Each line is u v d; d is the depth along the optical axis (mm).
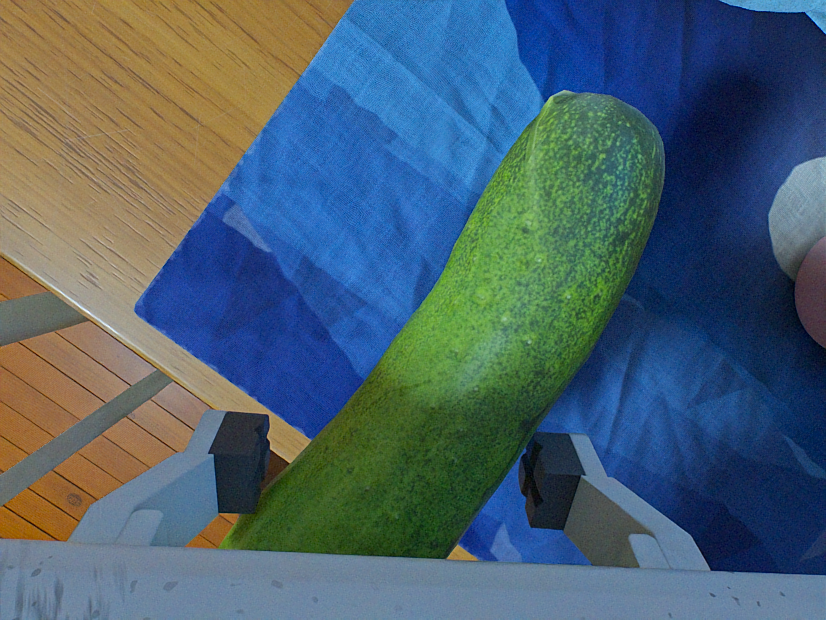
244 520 132
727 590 90
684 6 238
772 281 257
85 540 94
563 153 112
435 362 118
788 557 274
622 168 110
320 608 79
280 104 225
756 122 247
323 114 228
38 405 950
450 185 236
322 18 224
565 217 110
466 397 115
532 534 258
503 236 115
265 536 123
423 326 124
